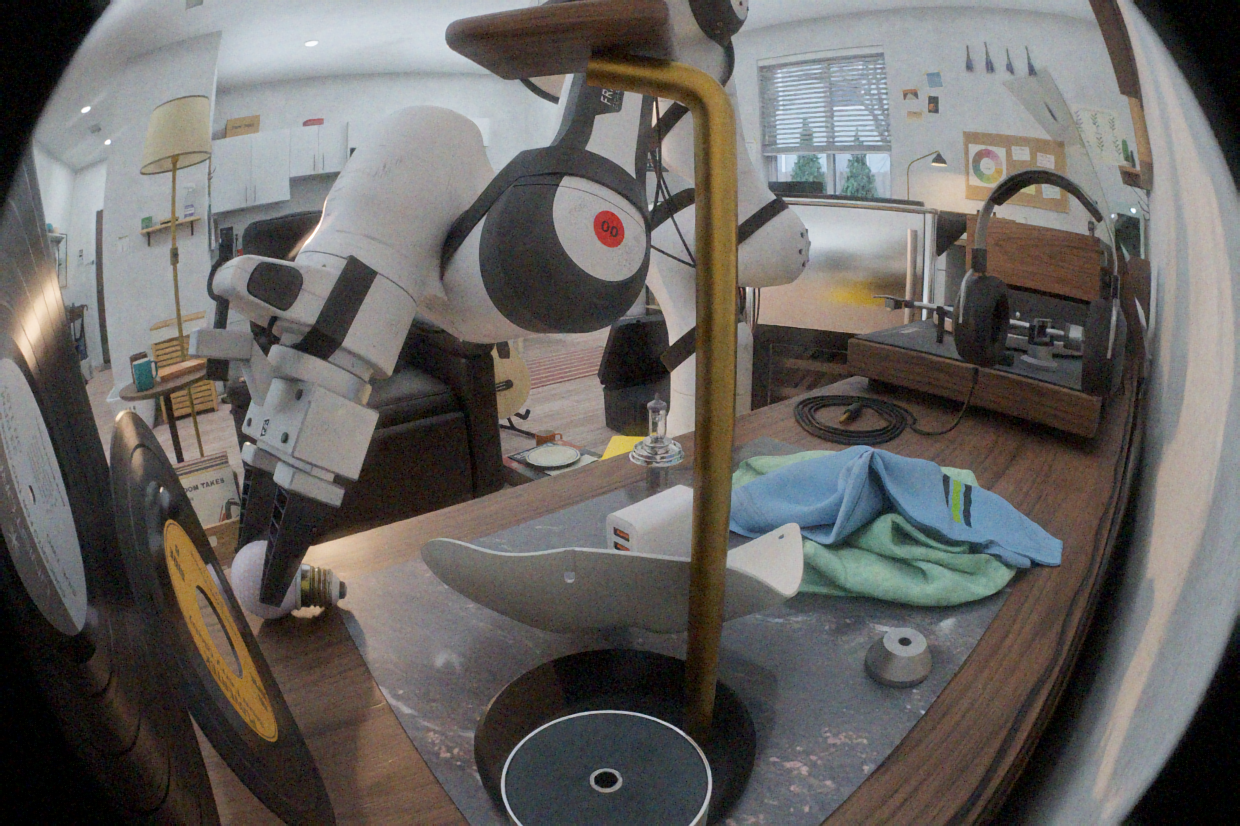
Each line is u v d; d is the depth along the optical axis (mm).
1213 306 175
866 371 731
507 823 189
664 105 641
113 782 67
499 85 6110
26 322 123
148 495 146
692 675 204
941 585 307
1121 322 364
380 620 317
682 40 550
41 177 2579
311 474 280
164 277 3050
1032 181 416
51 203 3235
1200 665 65
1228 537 86
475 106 6012
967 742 205
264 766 127
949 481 408
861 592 326
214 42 2713
